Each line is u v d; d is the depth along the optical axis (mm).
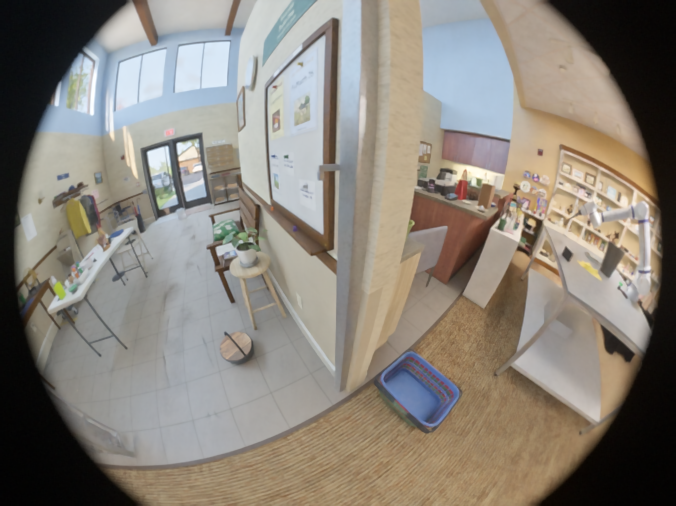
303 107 482
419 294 1767
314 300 904
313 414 827
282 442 649
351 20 184
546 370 600
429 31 2412
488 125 2753
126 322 1056
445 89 3146
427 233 1378
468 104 2894
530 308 1147
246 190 1941
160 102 2399
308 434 712
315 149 498
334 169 374
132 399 508
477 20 1300
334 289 673
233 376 975
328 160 443
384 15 167
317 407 870
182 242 2618
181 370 895
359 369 816
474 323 1377
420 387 911
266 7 468
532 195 2261
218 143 4017
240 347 1093
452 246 1715
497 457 364
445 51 2515
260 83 792
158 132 2788
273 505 287
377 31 198
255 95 918
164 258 2154
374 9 163
